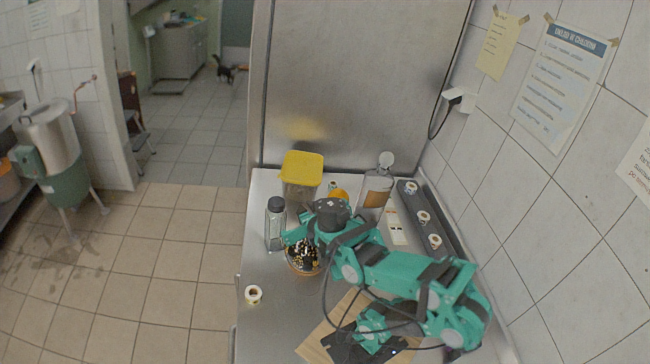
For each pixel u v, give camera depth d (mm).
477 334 315
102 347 1047
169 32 3252
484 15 750
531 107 600
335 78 896
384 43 833
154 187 2065
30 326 930
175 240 1727
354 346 553
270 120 966
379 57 863
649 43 256
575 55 444
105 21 1212
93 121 1554
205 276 1573
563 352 422
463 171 902
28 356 799
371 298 708
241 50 4739
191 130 2817
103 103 1493
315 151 1073
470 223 848
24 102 1303
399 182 1088
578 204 462
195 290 1485
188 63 3599
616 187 368
